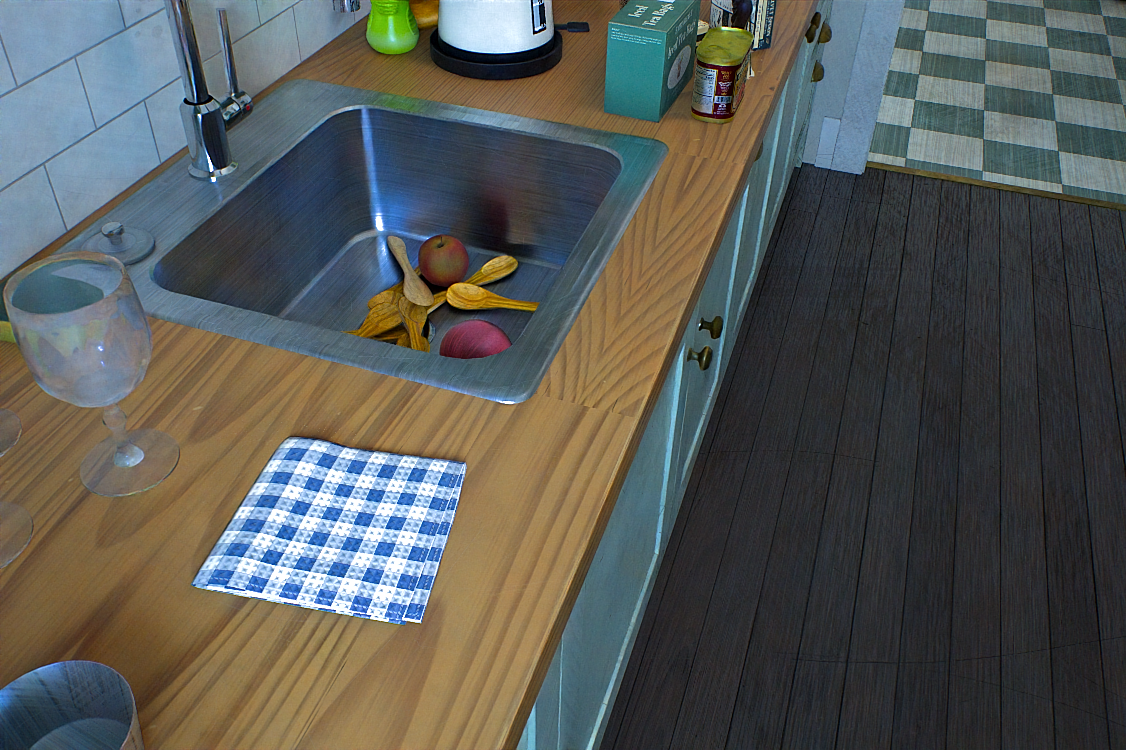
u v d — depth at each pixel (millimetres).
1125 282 2612
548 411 810
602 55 1378
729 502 1975
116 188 1050
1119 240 2773
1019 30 3990
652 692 1643
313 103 1234
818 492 2002
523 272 1265
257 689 608
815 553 1880
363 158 1270
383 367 842
